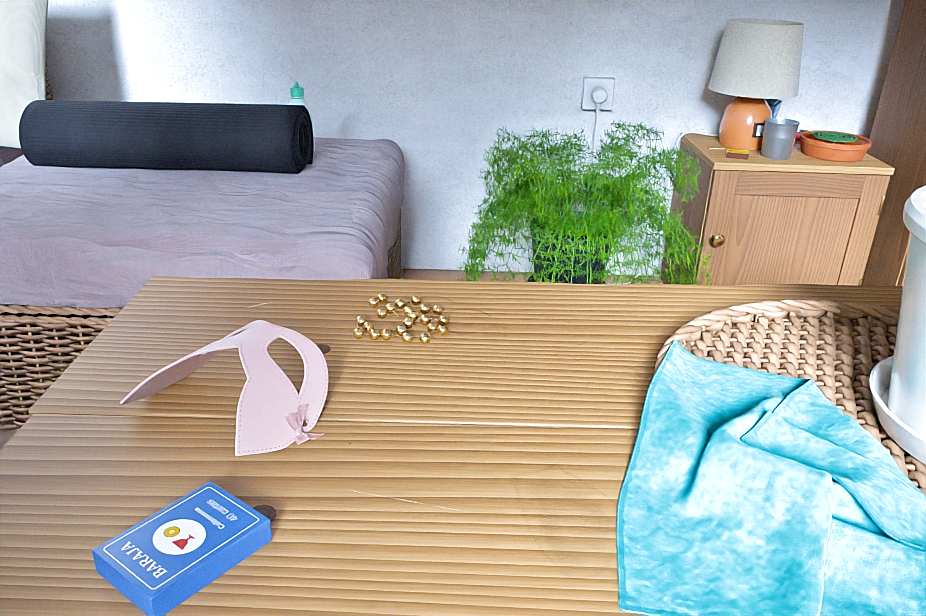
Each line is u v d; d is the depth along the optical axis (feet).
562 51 6.969
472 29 6.888
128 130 5.462
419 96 7.139
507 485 1.979
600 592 1.662
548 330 2.785
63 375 2.400
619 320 2.878
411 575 1.689
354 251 4.545
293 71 7.043
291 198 5.226
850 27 6.883
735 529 1.788
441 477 2.000
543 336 2.741
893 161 6.613
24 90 5.989
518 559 1.743
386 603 1.615
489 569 1.712
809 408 2.189
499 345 2.670
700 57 6.992
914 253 1.968
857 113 7.207
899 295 3.174
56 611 1.569
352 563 1.715
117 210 4.915
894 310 2.780
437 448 2.113
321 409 2.221
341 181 5.626
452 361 2.558
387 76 7.062
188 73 7.050
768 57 6.206
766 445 1.991
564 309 2.950
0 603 1.583
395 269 6.778
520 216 5.841
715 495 1.857
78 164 5.646
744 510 1.806
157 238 4.532
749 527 1.778
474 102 7.163
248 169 5.586
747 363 2.473
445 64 7.017
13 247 4.497
